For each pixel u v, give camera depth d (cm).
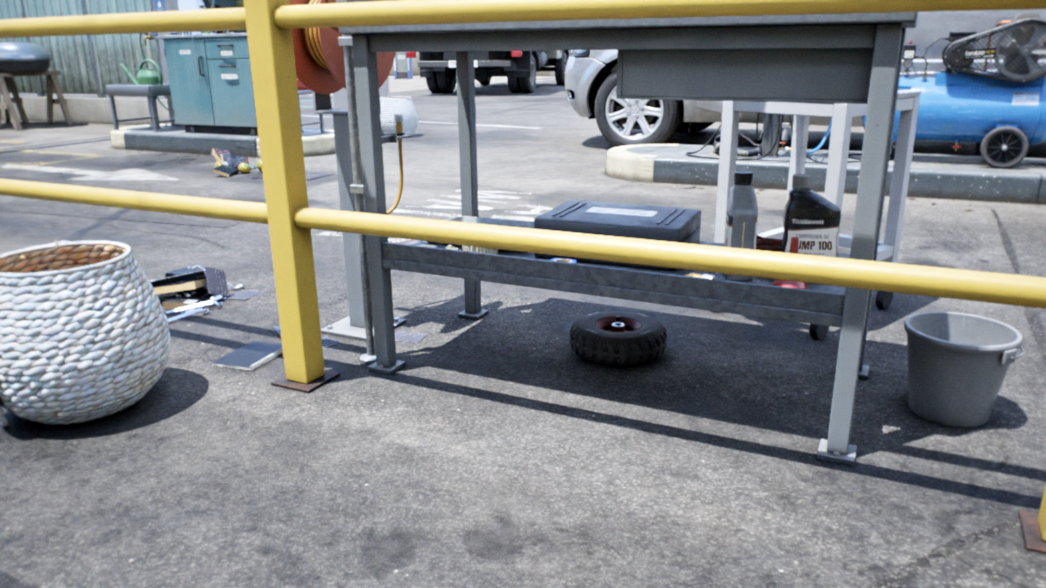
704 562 124.9
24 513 140.1
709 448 160.5
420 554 127.8
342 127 212.1
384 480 149.9
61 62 934.6
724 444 162.0
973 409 165.4
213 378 197.7
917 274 125.7
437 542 130.9
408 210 402.0
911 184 421.4
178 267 300.5
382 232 169.9
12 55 843.6
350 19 158.3
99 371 165.4
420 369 201.9
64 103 907.9
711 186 461.2
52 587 120.5
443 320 238.2
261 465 155.8
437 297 260.4
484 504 141.7
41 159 618.2
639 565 124.4
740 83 147.2
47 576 123.0
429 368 202.5
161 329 180.2
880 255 231.4
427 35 169.7
